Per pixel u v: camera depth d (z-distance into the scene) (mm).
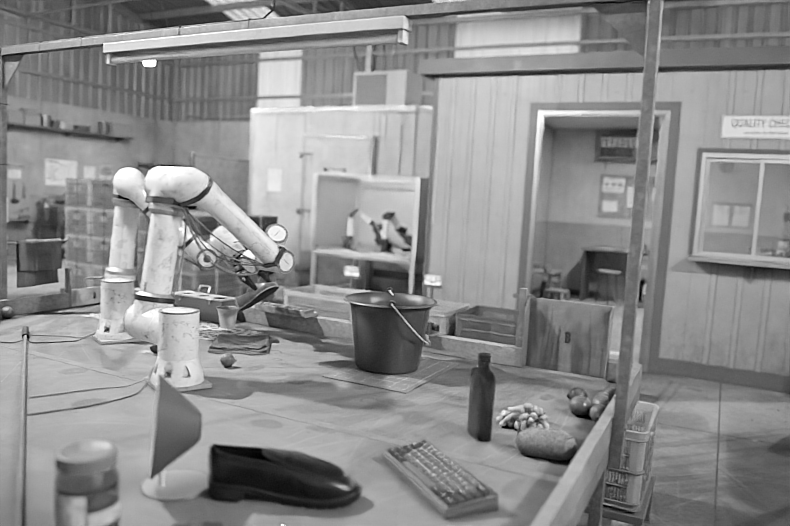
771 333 4906
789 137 4754
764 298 4906
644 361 5327
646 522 2722
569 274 9855
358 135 8440
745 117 4877
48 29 10756
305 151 8717
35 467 1318
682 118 5086
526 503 1289
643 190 1572
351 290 4861
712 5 8851
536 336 2383
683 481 3166
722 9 8858
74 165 11317
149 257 1969
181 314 1867
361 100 8947
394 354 2158
